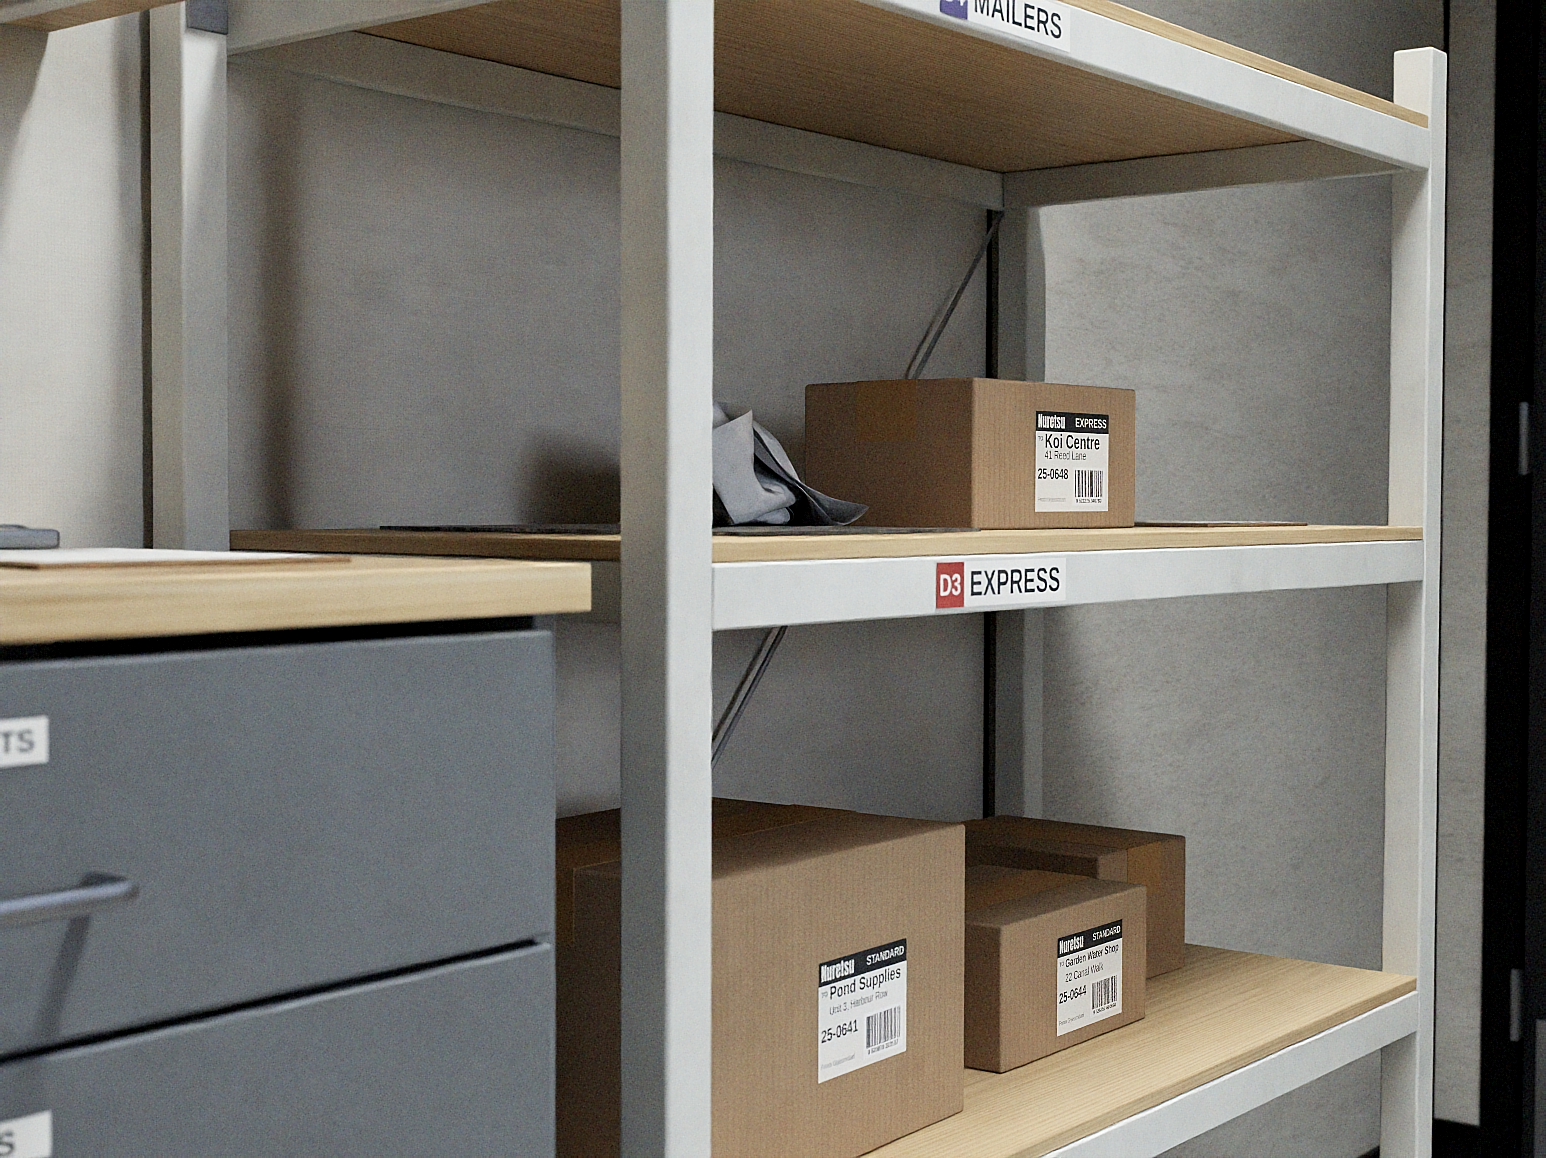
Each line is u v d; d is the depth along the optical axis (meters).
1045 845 1.884
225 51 1.393
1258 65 1.632
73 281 1.367
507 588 1.030
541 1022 1.057
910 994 1.428
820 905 1.342
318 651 0.944
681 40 1.117
